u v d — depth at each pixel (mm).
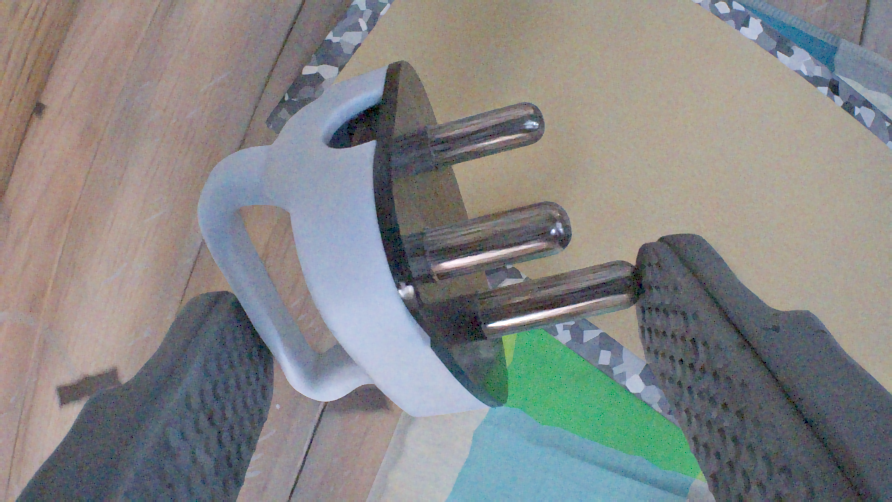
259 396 106
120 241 210
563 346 180
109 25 220
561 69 165
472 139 97
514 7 169
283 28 205
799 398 58
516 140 96
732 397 69
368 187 71
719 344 72
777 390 61
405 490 184
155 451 68
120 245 210
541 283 106
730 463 69
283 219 199
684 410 87
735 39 157
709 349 76
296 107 178
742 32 158
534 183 164
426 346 79
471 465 181
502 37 169
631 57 162
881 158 147
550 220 76
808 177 151
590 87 163
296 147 83
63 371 211
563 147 163
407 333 76
